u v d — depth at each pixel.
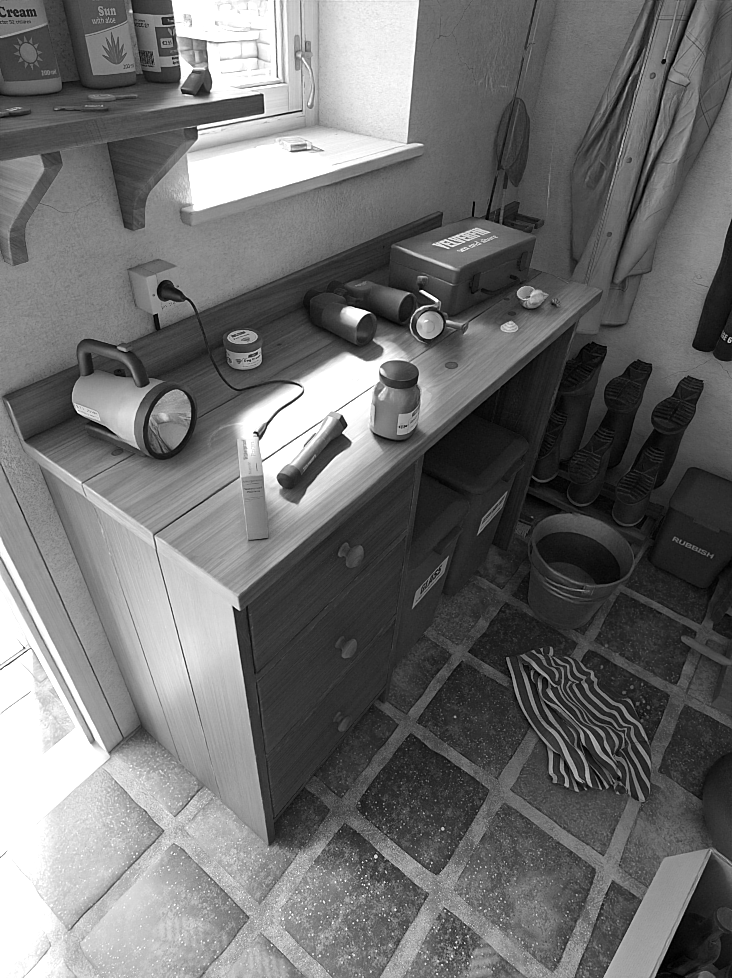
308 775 1.295
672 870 1.068
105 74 0.700
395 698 1.560
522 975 1.145
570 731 1.471
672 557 1.880
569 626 1.734
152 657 1.093
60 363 0.894
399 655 1.598
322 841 1.304
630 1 1.477
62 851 1.266
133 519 0.773
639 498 1.708
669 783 1.430
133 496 0.804
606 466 1.916
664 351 1.845
